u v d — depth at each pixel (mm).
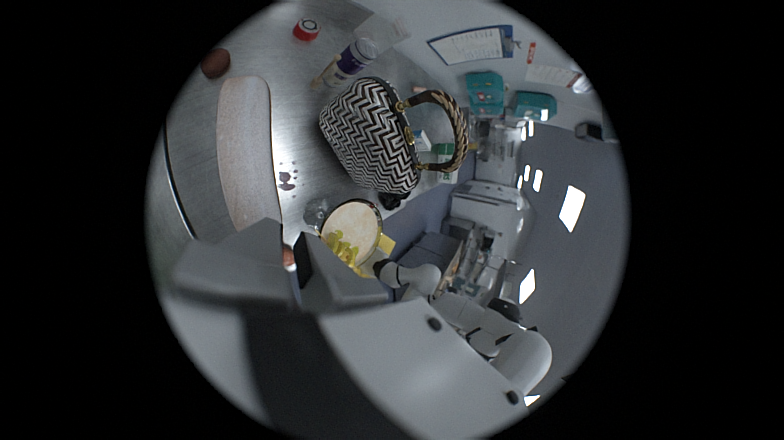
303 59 140
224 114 77
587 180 562
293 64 133
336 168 294
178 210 67
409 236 2576
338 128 184
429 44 271
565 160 1045
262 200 159
